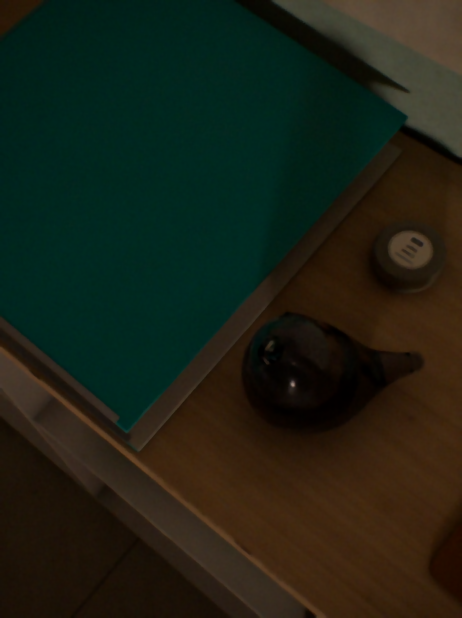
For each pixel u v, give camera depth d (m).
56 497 1.470
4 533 1.446
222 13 0.643
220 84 0.617
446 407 0.552
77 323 0.539
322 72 0.624
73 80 0.614
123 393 0.522
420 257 0.584
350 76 0.662
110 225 0.568
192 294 0.550
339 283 0.599
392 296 0.592
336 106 0.613
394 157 0.644
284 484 0.535
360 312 0.588
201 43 0.631
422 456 0.538
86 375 0.526
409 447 0.541
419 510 0.523
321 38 0.651
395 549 0.513
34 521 1.453
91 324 0.539
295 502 0.529
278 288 0.598
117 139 0.595
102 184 0.580
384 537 0.516
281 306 0.594
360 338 0.579
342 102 0.614
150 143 0.595
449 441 0.542
